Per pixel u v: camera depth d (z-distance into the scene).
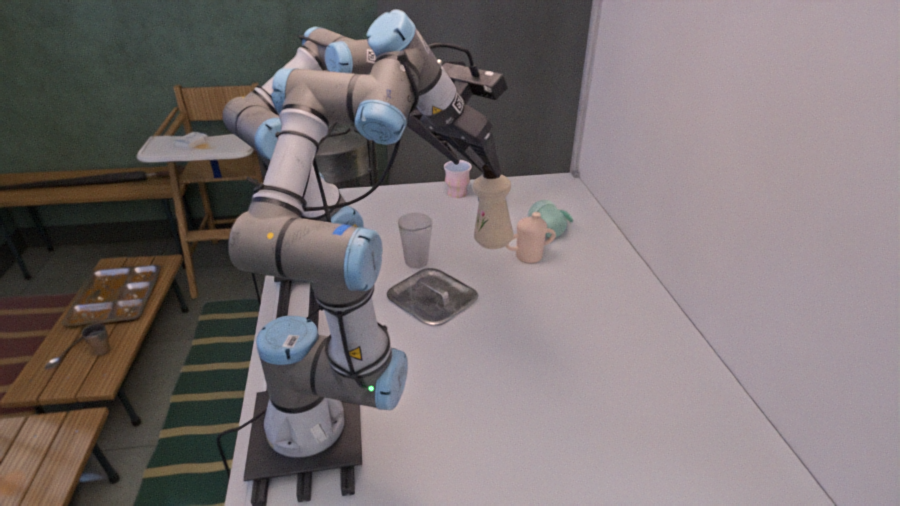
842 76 0.803
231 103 1.087
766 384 1.016
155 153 2.187
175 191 2.461
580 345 1.173
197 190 2.988
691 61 1.153
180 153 2.189
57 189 2.666
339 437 0.949
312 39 1.116
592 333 1.203
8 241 2.690
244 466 0.938
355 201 0.821
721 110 1.072
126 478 1.911
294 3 2.555
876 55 0.750
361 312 0.726
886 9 0.731
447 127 0.866
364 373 0.784
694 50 1.140
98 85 2.640
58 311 2.607
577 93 2.856
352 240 0.651
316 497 0.889
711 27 1.081
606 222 1.578
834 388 0.866
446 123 0.851
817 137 0.855
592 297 1.303
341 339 0.753
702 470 0.933
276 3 2.546
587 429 0.998
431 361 1.132
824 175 0.848
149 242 3.090
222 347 2.416
